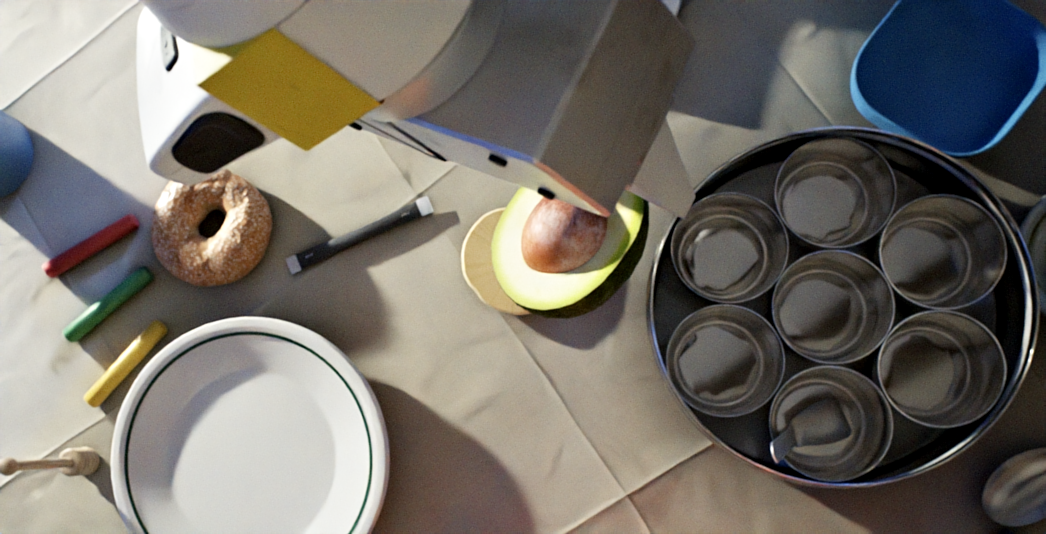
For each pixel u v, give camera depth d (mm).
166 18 279
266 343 730
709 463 685
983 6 647
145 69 344
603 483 697
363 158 750
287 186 760
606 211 330
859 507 665
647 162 366
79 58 803
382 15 277
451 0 287
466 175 734
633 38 306
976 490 652
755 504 677
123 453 741
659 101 327
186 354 740
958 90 670
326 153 756
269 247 759
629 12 301
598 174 319
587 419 703
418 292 734
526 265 428
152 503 739
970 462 654
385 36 282
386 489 709
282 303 753
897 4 643
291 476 725
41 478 779
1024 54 651
